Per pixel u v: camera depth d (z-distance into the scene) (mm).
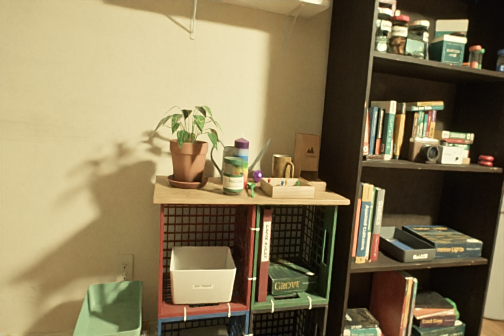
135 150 1240
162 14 1199
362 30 1126
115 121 1206
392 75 1459
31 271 1199
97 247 1252
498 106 1369
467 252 1393
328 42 1399
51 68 1125
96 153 1203
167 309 1052
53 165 1169
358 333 1351
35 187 1163
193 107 1278
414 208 1603
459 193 1540
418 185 1590
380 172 1515
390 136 1274
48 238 1199
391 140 1279
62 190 1189
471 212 1477
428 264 1303
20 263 1184
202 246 1244
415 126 1389
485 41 1432
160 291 1002
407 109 1394
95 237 1244
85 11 1130
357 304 1588
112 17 1155
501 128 1354
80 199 1210
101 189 1226
